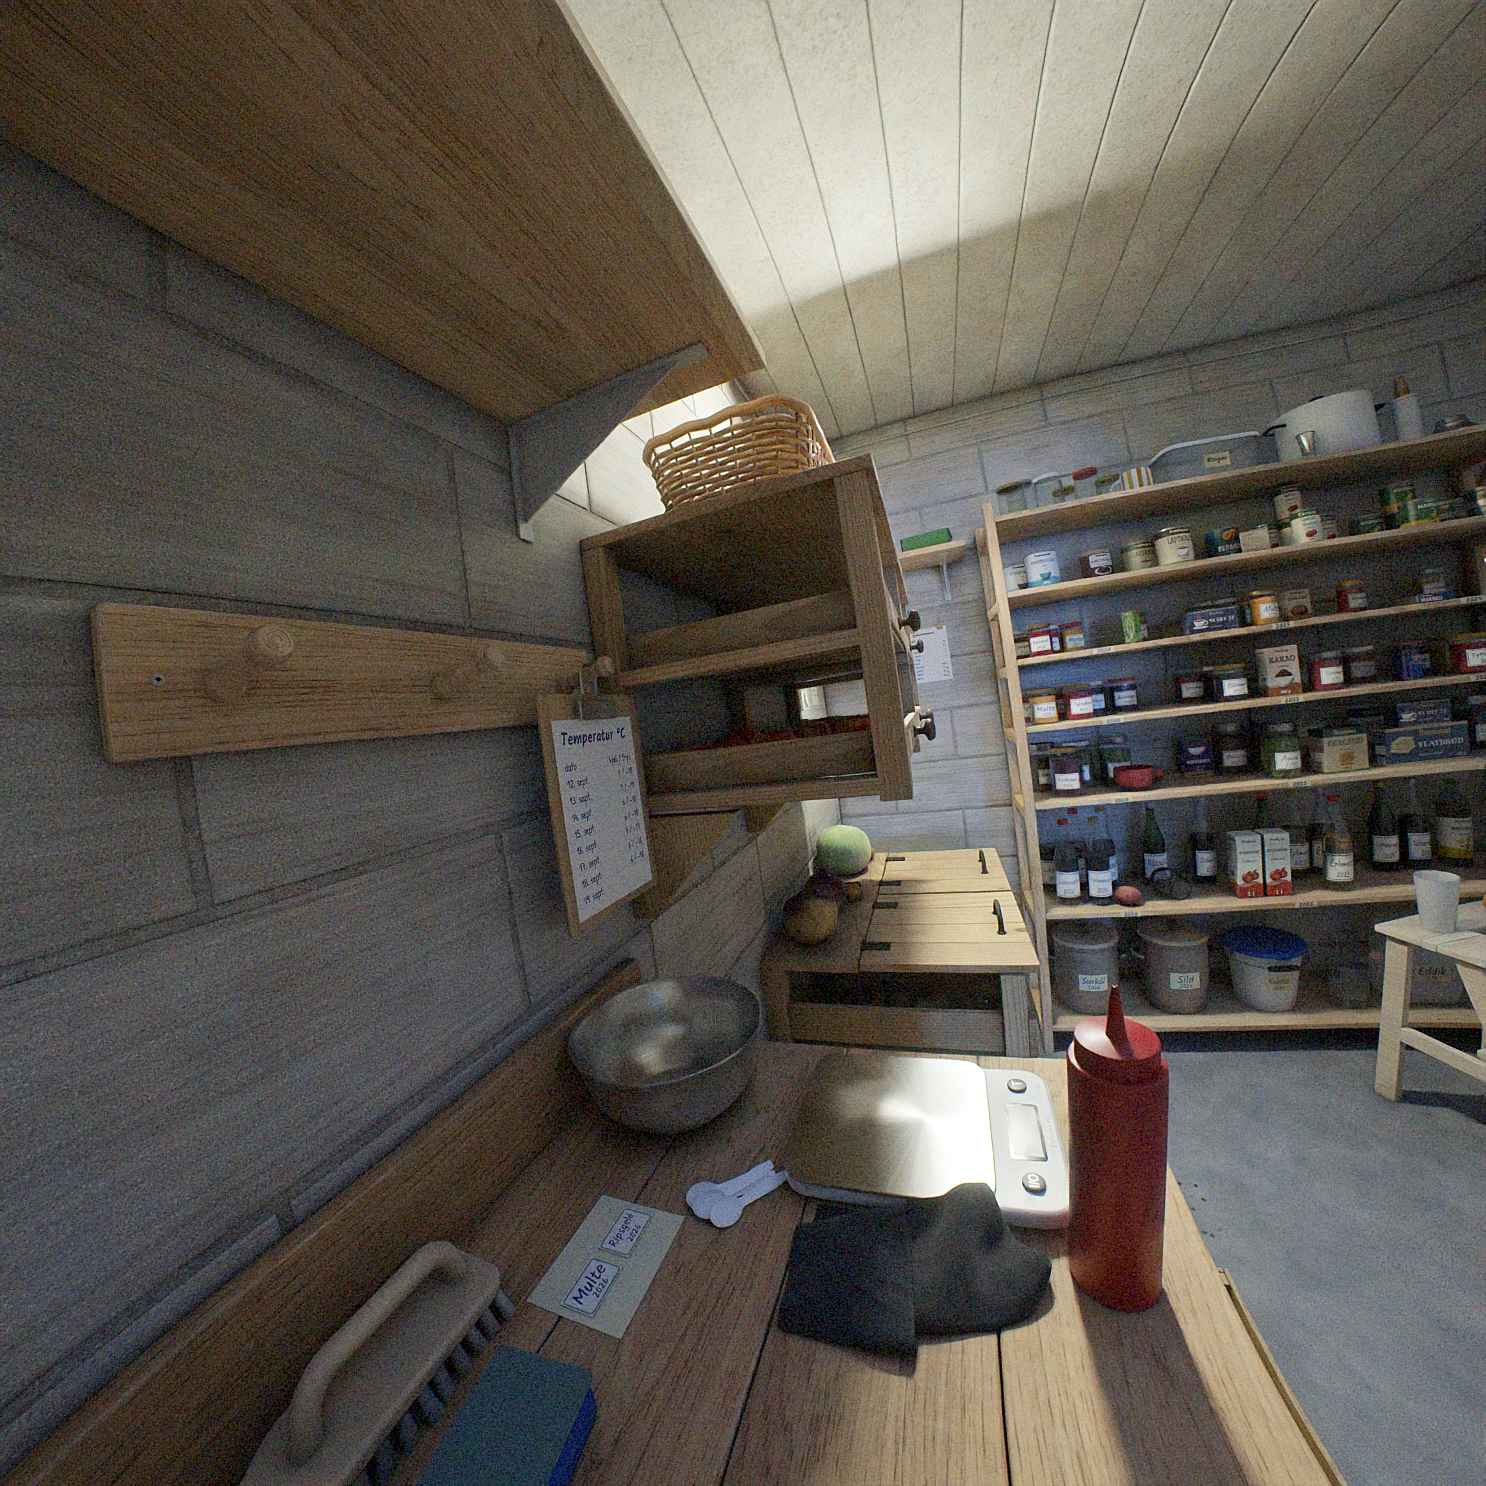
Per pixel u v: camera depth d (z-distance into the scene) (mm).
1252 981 1498
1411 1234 865
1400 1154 1012
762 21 677
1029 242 1162
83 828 245
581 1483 226
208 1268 255
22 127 226
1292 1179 1024
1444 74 814
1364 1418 668
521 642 595
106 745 252
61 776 239
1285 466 1319
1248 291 1333
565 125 281
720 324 485
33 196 237
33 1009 215
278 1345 260
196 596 309
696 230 388
